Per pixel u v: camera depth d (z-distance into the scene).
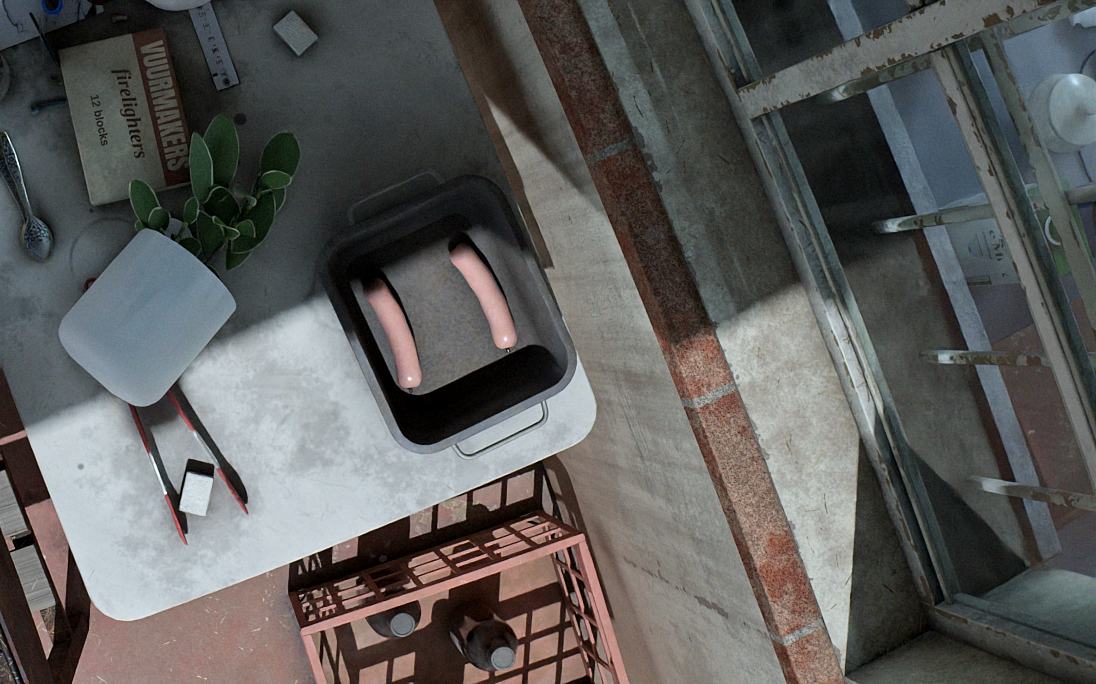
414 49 1.519
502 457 1.431
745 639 1.395
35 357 1.456
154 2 1.493
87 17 1.527
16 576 1.501
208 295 1.349
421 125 1.503
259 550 1.414
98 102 1.475
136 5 1.531
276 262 1.475
